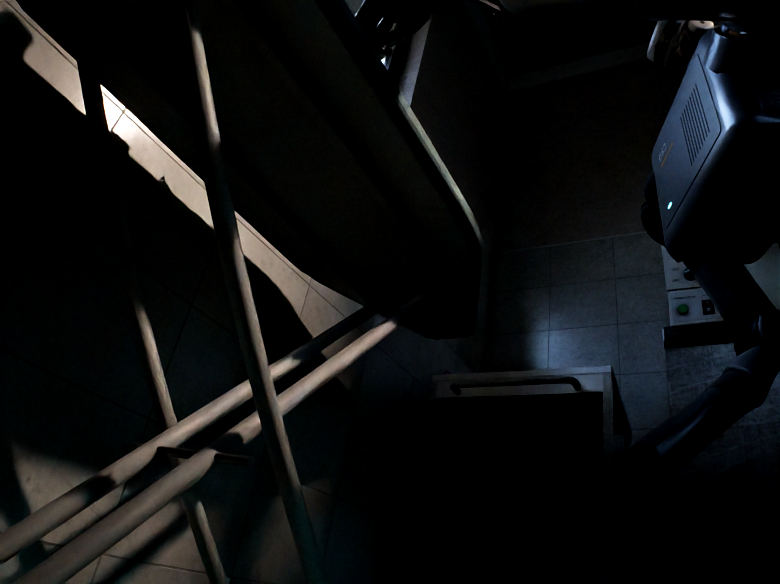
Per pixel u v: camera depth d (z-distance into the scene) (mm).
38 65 605
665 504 1389
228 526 800
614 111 2299
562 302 1912
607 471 1027
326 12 510
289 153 695
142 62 584
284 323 995
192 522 573
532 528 1530
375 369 1266
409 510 1326
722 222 697
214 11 517
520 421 1526
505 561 1512
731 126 587
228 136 682
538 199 2233
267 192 770
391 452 1283
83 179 654
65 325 612
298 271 1051
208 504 772
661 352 1633
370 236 832
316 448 1030
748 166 602
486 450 1743
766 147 572
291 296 1023
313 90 593
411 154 662
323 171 717
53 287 603
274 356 958
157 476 700
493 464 1634
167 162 785
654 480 678
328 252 892
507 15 669
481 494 1666
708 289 867
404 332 1419
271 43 531
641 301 1762
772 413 884
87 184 658
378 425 1246
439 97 1873
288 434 962
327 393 1086
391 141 648
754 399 730
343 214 794
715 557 809
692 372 998
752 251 736
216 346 836
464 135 2064
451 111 1967
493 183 2333
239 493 833
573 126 2370
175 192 794
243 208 821
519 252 2129
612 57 2460
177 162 803
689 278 1117
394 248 850
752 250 734
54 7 531
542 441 1669
